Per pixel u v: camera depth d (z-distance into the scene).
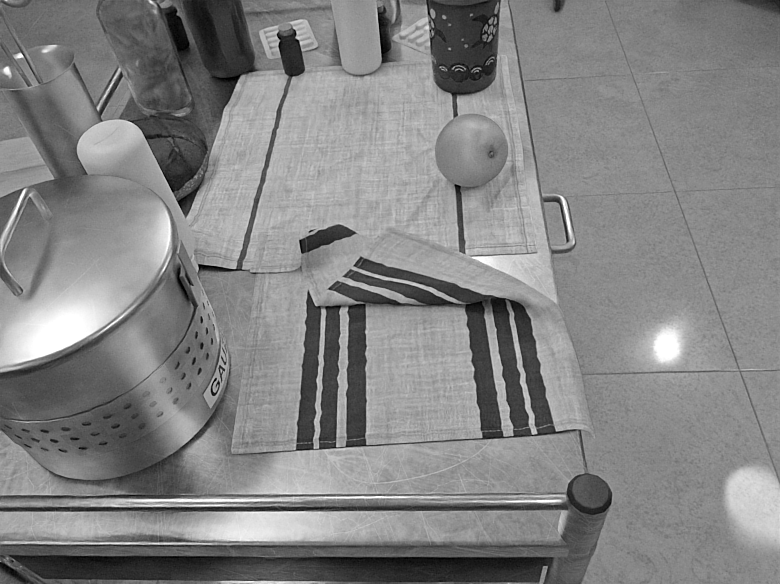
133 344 0.389
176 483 0.453
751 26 2.364
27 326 0.367
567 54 2.351
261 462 0.458
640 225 1.774
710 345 1.509
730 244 1.702
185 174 0.635
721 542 1.227
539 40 2.429
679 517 1.264
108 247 0.400
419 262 0.554
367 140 0.683
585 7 2.556
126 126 0.467
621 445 1.371
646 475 1.324
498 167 0.585
